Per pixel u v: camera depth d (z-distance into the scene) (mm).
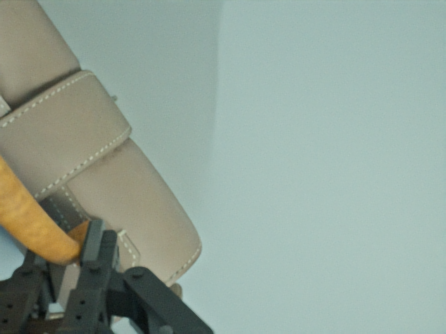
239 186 568
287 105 565
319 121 569
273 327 584
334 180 576
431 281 594
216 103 558
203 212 567
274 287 580
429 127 579
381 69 570
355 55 566
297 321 585
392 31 567
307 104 566
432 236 590
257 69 559
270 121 565
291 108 565
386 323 594
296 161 570
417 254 590
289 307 583
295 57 561
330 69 565
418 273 592
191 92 555
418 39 570
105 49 545
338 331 590
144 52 548
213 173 564
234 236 572
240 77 558
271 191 571
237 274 575
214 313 577
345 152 574
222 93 558
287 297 582
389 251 587
